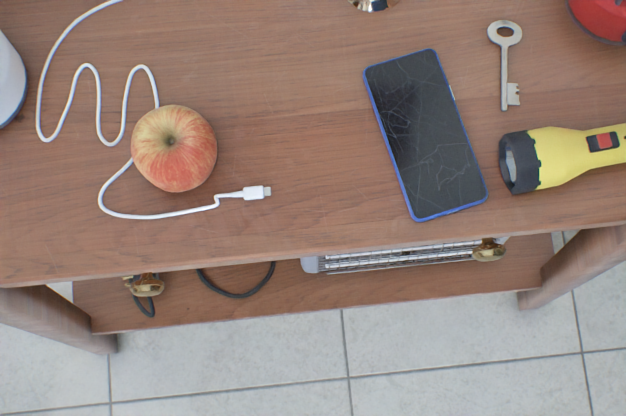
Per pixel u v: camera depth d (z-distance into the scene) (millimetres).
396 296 1463
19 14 939
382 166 906
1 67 855
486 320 1656
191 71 927
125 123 914
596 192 902
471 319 1656
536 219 896
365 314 1657
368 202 898
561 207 899
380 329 1651
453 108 911
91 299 1457
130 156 906
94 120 914
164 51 931
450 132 905
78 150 907
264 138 912
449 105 911
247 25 938
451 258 1432
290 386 1627
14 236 887
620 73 930
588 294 1668
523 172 855
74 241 887
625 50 936
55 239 887
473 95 924
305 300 1460
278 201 897
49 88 921
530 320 1657
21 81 898
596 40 938
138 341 1642
